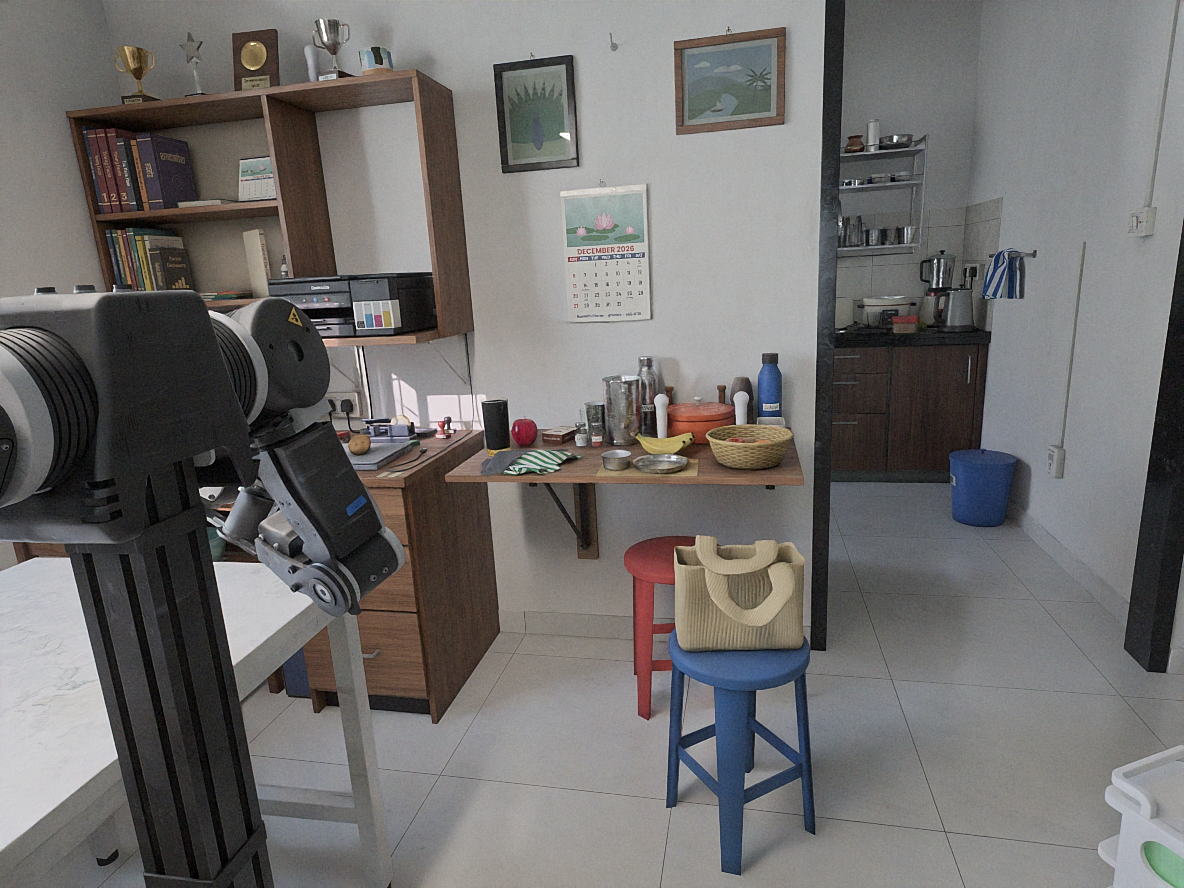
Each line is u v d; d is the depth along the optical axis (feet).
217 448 1.868
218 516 2.496
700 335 7.021
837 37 6.133
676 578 4.802
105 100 7.534
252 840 1.924
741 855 4.788
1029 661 7.146
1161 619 6.725
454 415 7.804
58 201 7.019
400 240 7.447
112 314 1.412
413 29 6.899
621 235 6.914
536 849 5.128
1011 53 11.107
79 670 3.318
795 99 6.339
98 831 5.137
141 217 7.189
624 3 6.447
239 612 3.823
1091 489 8.493
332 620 4.307
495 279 7.329
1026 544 9.997
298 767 6.157
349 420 7.946
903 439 12.734
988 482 10.458
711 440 5.676
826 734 6.200
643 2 6.412
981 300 12.391
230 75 7.407
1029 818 5.178
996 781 5.553
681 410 6.580
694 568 4.685
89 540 1.439
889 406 12.698
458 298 7.091
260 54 6.819
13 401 1.252
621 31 6.508
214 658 1.825
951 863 4.829
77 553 1.613
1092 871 4.719
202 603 1.787
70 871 5.192
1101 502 8.256
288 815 4.758
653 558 6.488
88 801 2.553
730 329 6.945
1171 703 6.390
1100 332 8.279
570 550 7.902
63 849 2.495
